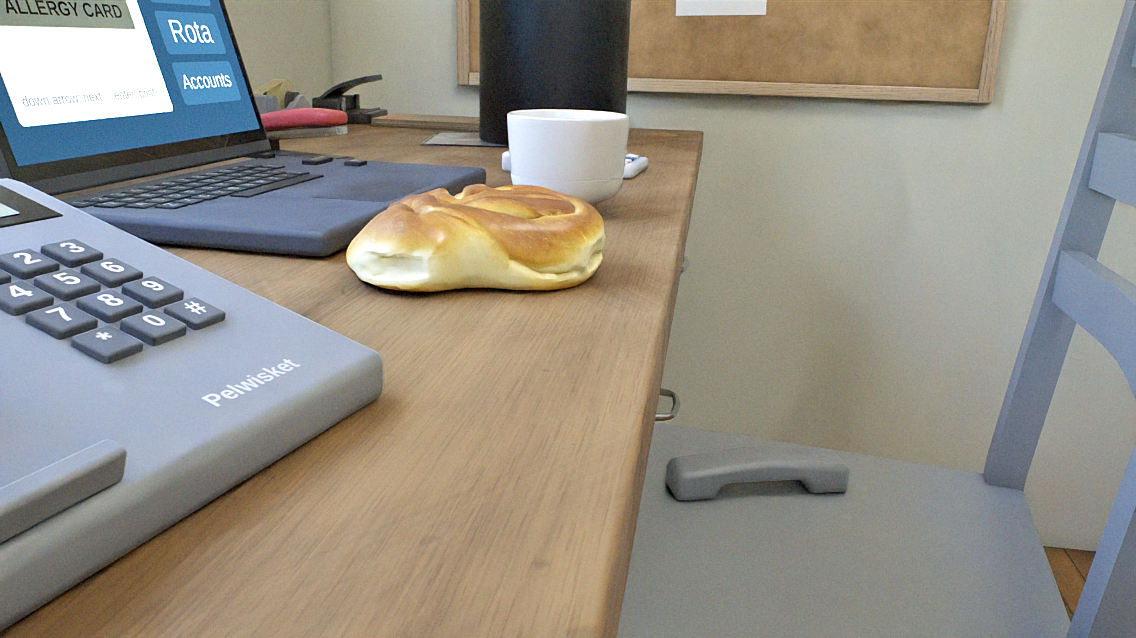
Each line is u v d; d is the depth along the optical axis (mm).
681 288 1700
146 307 340
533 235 517
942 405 1683
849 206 1611
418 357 414
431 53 1653
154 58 782
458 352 422
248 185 733
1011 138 1538
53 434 261
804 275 1657
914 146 1566
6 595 217
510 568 252
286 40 1503
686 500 902
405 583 244
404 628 225
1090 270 796
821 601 745
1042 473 1689
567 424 347
